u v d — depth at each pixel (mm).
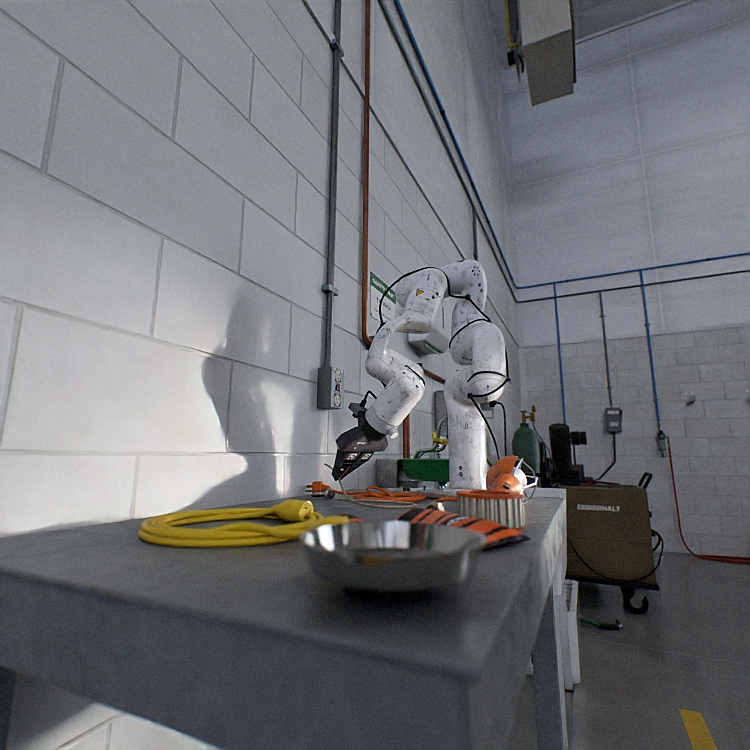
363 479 1482
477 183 3907
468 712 220
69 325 658
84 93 706
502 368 1055
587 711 1747
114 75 757
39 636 372
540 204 5953
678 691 1899
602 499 3007
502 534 510
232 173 1009
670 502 4750
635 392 5075
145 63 817
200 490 856
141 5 819
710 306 4907
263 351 1060
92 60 723
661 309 5110
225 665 287
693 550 4593
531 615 436
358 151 1650
